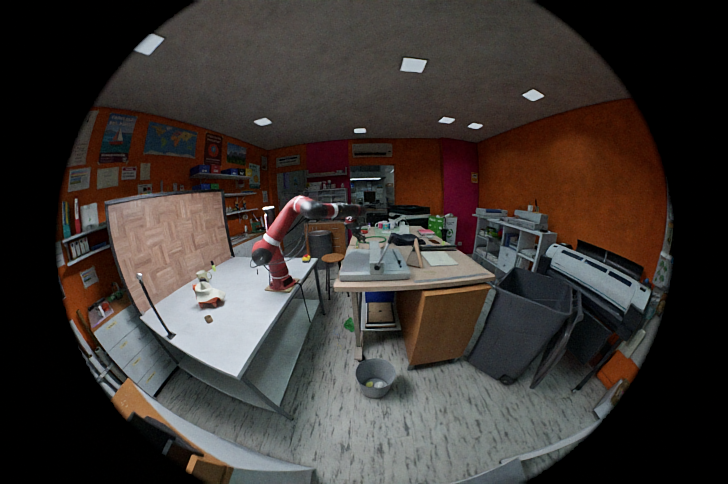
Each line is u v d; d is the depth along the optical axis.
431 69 0.998
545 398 0.365
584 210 0.924
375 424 0.646
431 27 0.423
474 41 0.442
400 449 0.417
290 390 0.897
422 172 3.561
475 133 2.550
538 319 0.615
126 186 0.535
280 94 1.367
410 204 3.831
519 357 0.680
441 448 0.361
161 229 0.786
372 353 1.365
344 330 1.693
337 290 0.927
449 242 2.903
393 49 0.767
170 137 0.963
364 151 3.425
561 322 0.475
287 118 2.075
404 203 3.858
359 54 0.851
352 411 0.762
